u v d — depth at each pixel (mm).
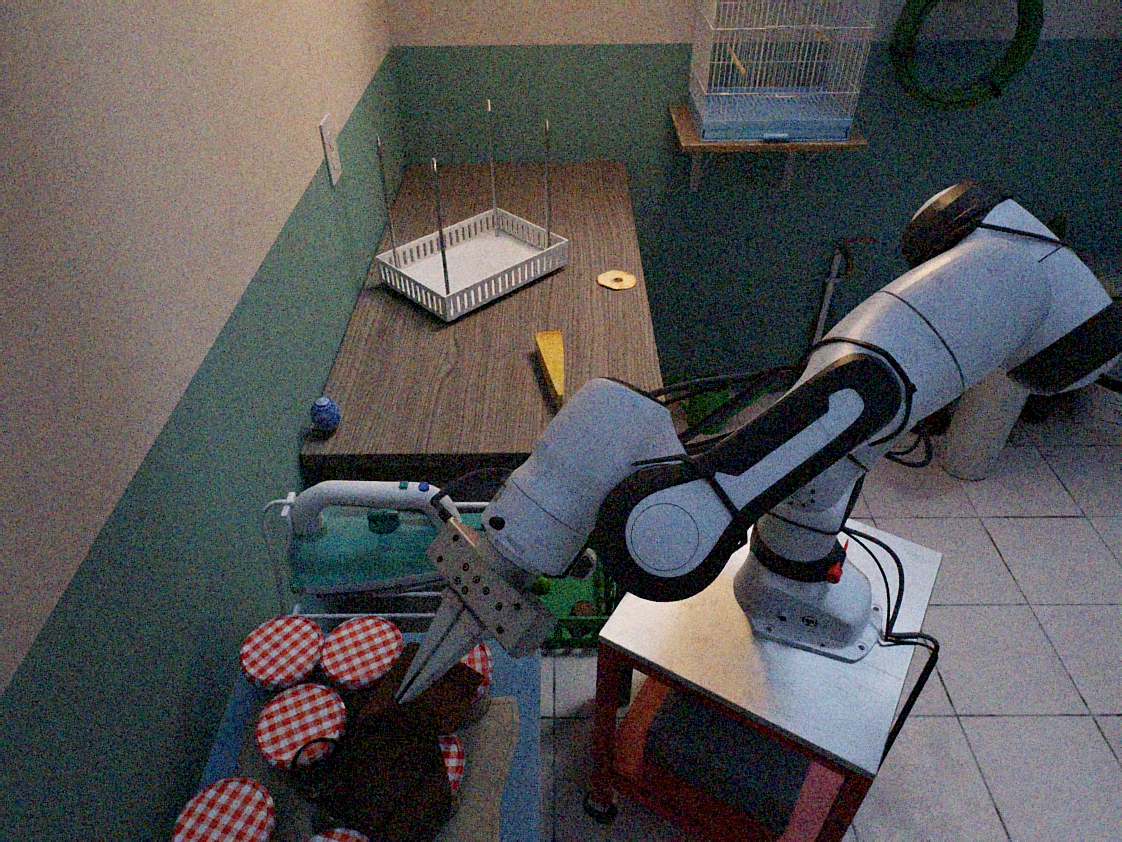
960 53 1969
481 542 689
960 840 1534
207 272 924
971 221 666
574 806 1591
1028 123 2081
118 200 739
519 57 1974
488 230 1774
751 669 1120
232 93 999
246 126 1043
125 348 749
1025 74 2002
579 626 1819
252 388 1057
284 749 730
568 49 1962
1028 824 1556
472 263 1668
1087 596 1982
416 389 1358
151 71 801
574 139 2108
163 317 821
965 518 2191
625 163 2151
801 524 1049
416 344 1465
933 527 2166
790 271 2366
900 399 587
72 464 666
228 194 985
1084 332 657
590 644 1876
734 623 1181
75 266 673
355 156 1602
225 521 969
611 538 571
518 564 669
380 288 1626
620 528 564
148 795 785
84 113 687
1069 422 2507
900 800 1594
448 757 722
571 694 1784
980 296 603
